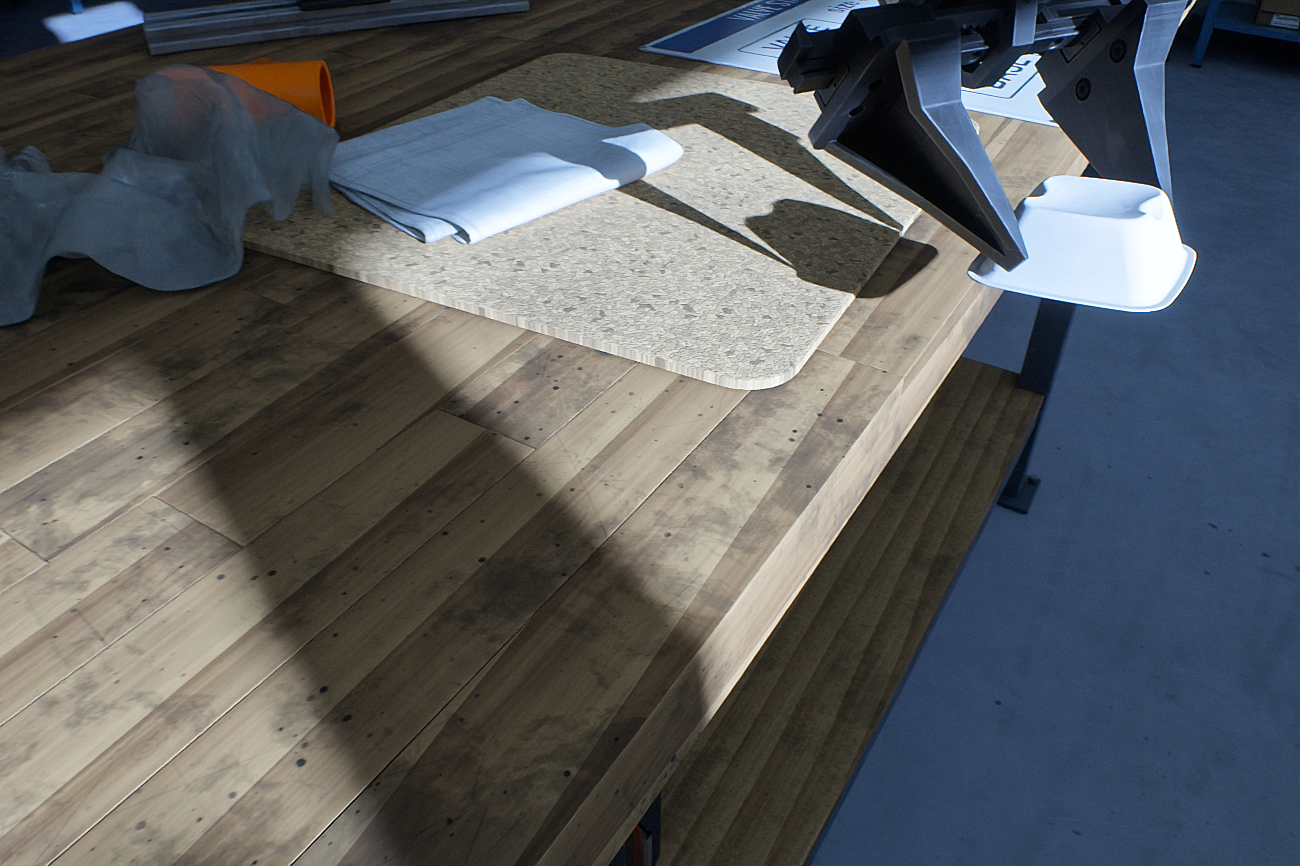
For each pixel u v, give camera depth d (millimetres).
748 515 288
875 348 365
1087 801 1154
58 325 378
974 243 321
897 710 1267
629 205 462
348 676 238
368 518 285
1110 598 1430
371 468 305
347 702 231
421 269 407
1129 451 1725
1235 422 1800
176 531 280
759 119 566
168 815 206
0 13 4598
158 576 265
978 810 1146
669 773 258
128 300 394
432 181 464
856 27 295
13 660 240
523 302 384
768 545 277
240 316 383
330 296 396
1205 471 1679
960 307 400
